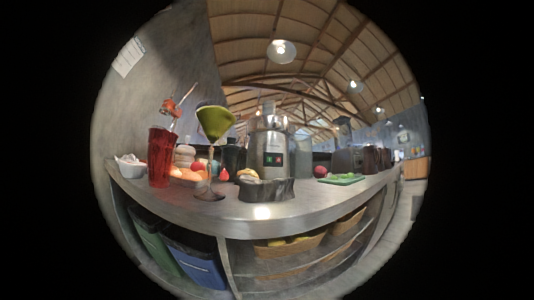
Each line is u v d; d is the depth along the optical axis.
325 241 0.229
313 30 0.929
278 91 2.354
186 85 0.848
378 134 2.552
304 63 2.089
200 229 0.093
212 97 1.793
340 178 0.320
